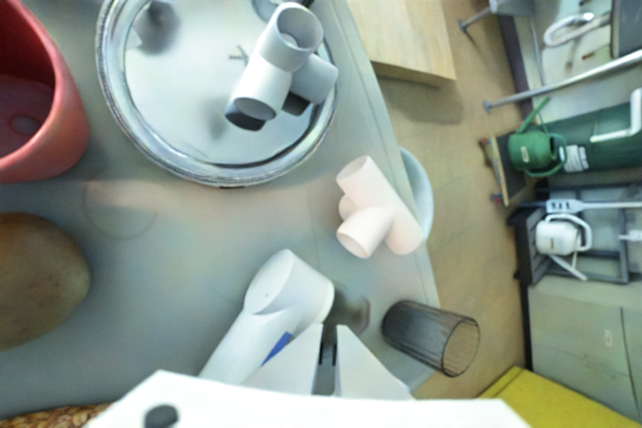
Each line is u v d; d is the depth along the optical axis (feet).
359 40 1.047
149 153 0.620
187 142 0.678
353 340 0.477
